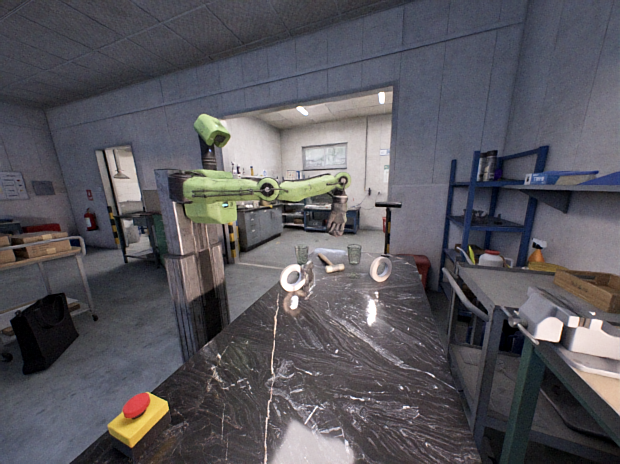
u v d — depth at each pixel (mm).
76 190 4633
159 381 1378
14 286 2862
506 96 1897
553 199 1267
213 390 506
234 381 527
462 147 2082
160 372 1445
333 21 2204
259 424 431
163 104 3268
